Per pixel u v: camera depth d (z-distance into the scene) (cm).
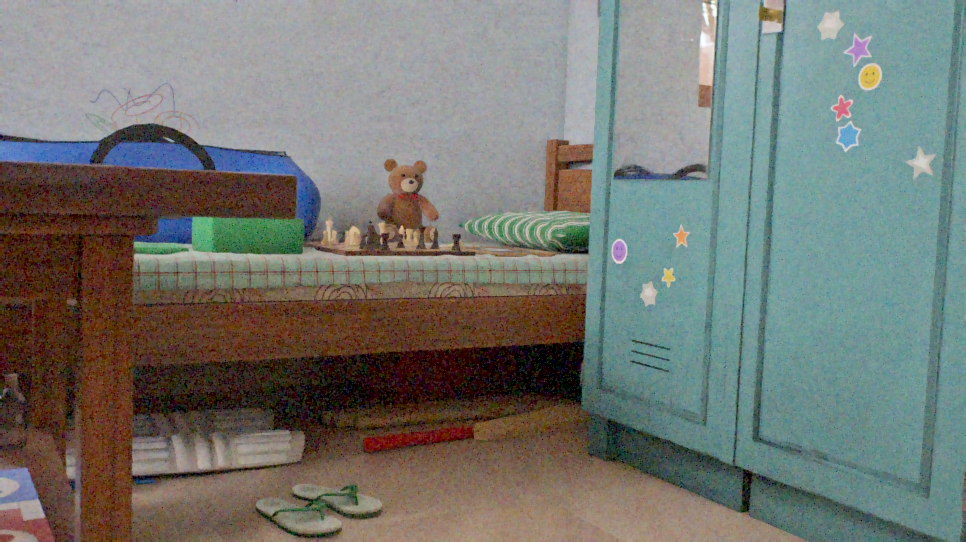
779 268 153.5
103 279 81.5
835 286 143.7
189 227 209.4
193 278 169.0
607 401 194.2
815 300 147.1
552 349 303.1
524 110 298.6
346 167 269.0
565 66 305.4
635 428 186.4
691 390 172.1
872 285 137.9
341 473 183.3
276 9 254.8
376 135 273.0
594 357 198.2
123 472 83.7
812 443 147.7
